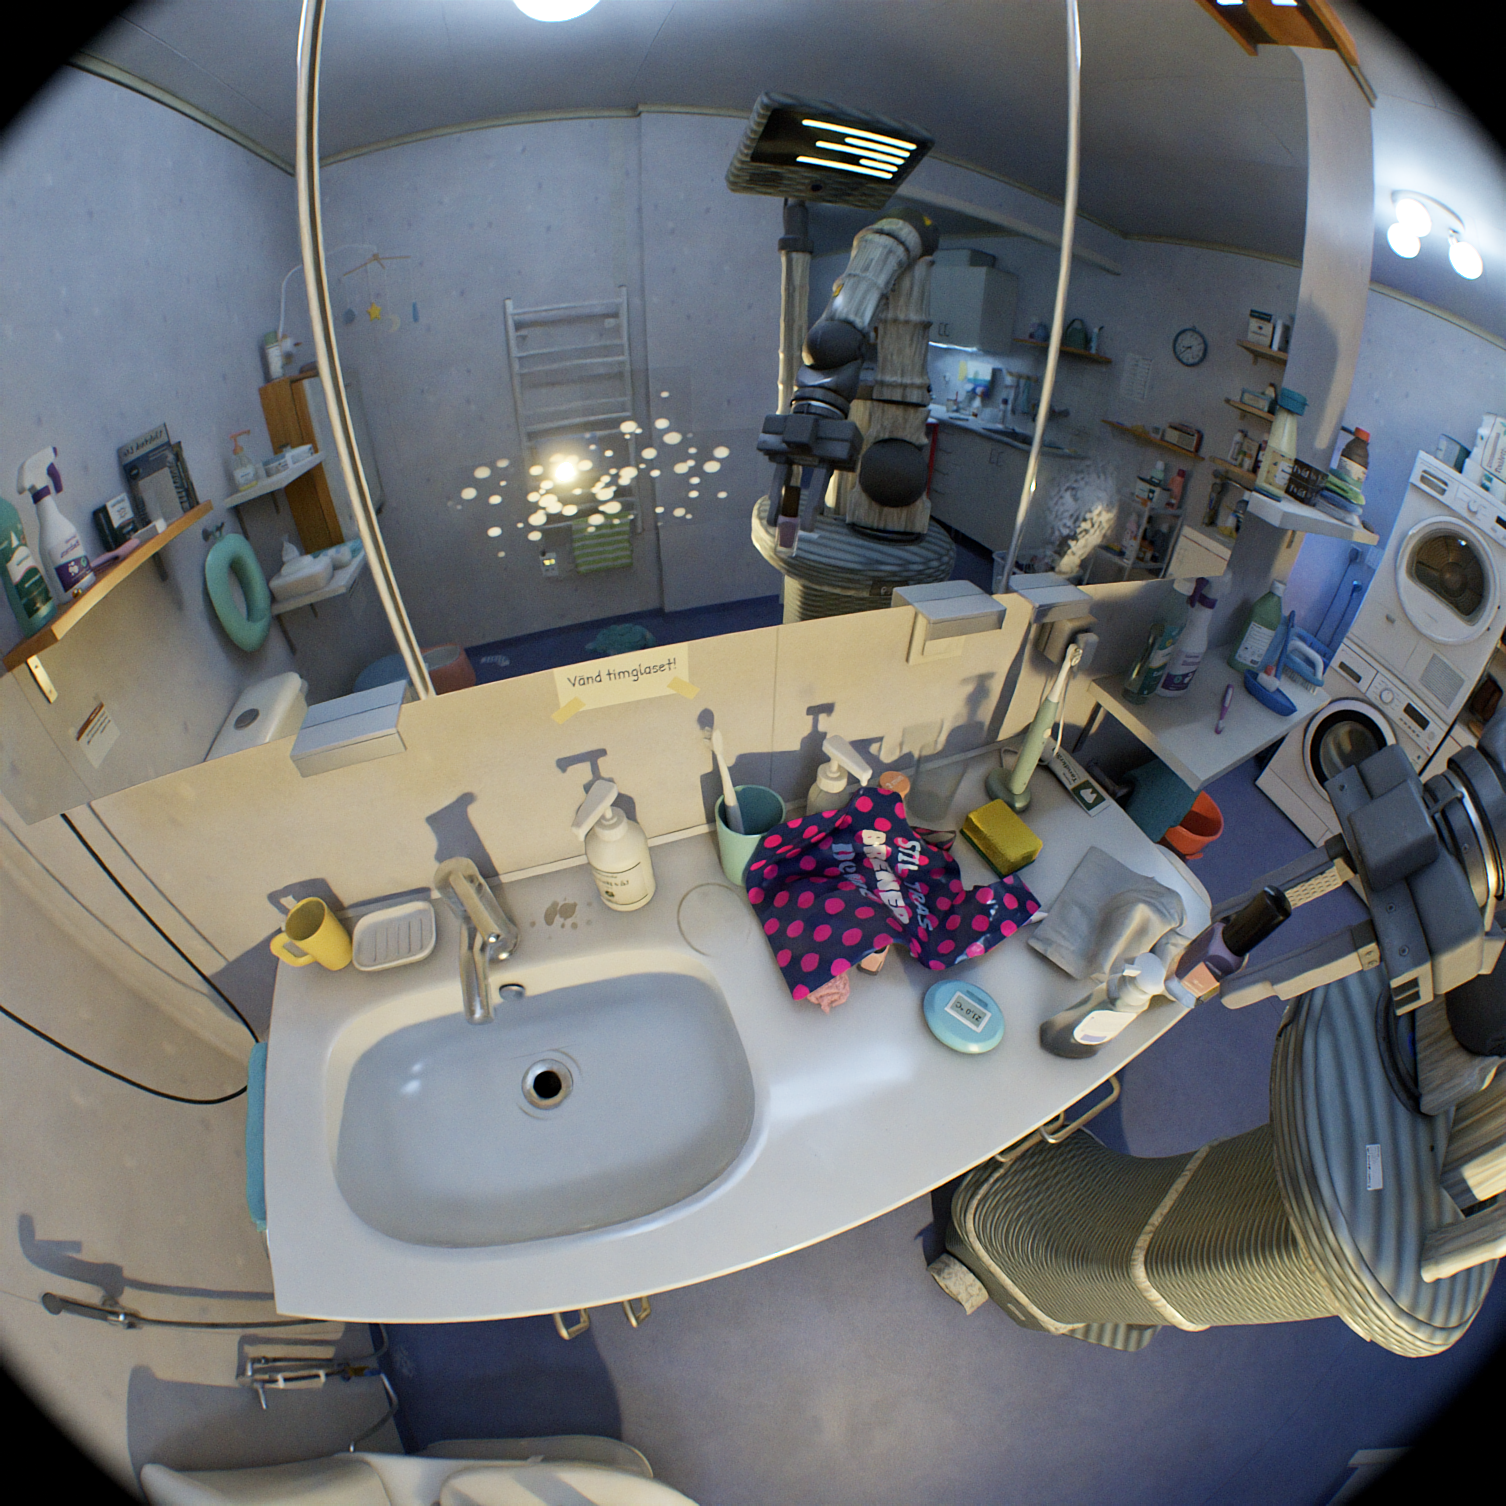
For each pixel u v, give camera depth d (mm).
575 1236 353
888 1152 415
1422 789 121
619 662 511
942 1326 728
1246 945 183
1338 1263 116
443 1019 560
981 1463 433
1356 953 130
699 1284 835
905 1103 450
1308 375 523
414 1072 546
